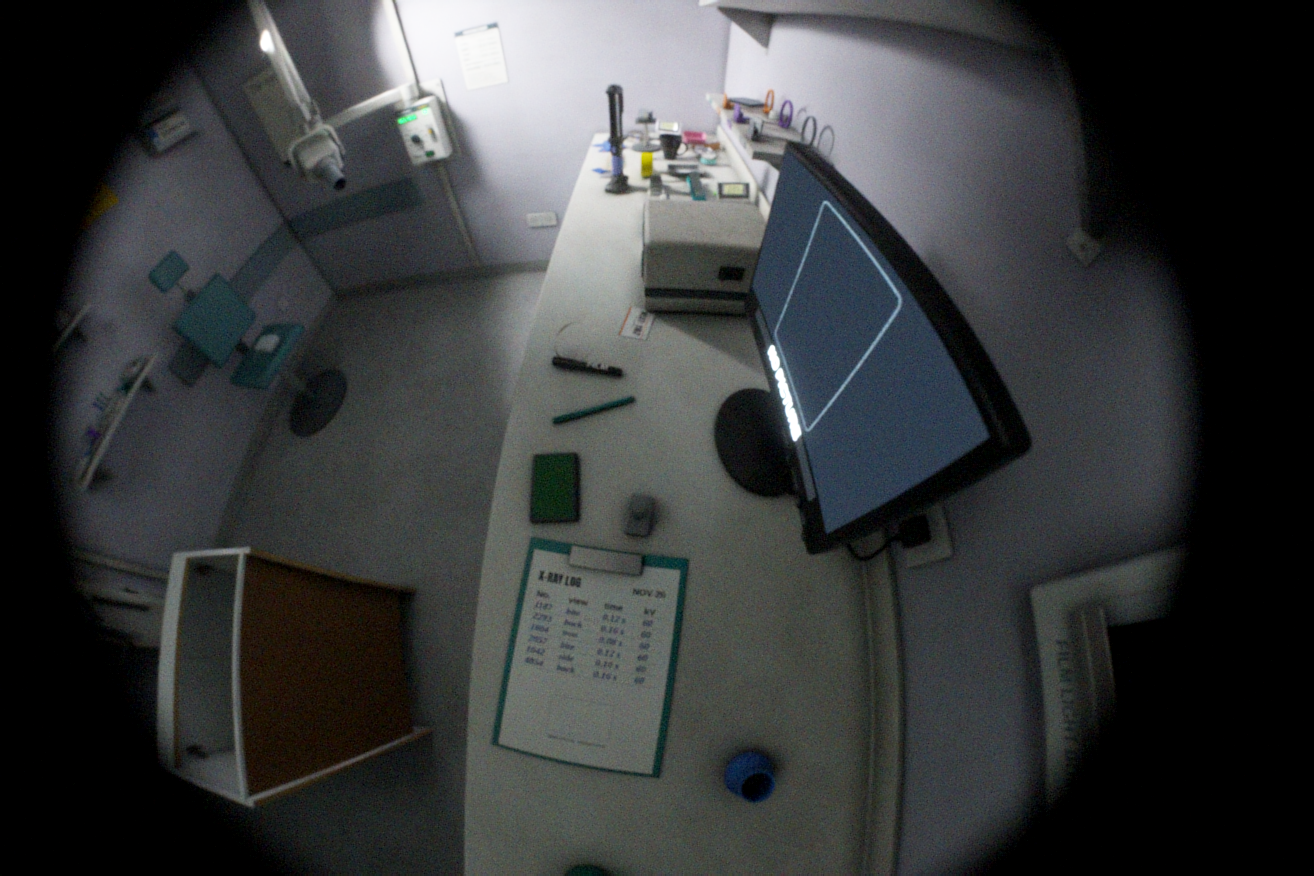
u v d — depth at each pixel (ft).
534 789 1.059
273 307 5.353
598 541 1.657
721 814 0.976
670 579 1.546
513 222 6.072
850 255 0.865
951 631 0.884
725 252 1.895
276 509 4.637
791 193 1.141
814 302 1.127
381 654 3.038
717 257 1.930
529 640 1.415
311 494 4.798
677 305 2.289
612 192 3.322
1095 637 0.284
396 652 3.314
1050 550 0.562
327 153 2.896
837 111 1.480
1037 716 0.432
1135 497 0.336
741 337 2.259
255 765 1.071
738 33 2.764
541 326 2.357
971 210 0.804
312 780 1.375
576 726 1.216
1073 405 0.527
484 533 4.539
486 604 1.505
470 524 4.601
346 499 4.766
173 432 3.274
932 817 0.592
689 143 4.212
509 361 5.985
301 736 1.567
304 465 5.076
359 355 6.324
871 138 1.262
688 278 2.086
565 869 0.841
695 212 2.060
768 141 1.819
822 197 0.941
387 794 2.609
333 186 3.036
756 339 1.766
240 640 1.463
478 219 5.956
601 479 1.812
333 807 2.344
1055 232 0.505
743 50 2.752
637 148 4.011
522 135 4.562
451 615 3.975
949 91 0.699
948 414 0.572
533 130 4.499
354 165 4.528
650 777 1.094
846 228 0.855
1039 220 0.547
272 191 4.484
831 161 1.702
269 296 5.193
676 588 1.524
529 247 6.607
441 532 4.539
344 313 7.110
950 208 0.903
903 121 1.001
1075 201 0.415
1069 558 0.495
